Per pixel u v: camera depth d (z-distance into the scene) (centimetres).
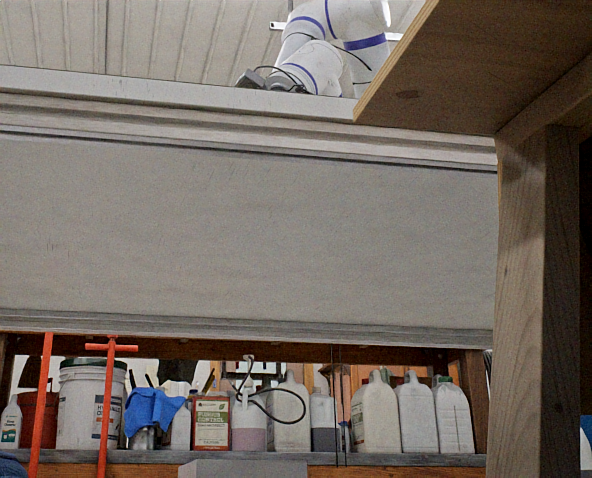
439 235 152.4
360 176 126.0
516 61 76.6
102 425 330.2
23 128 99.7
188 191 131.8
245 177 126.3
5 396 375.3
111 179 127.1
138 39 627.5
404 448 355.2
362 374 792.6
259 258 165.9
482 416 366.6
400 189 131.0
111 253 162.7
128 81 103.9
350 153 106.8
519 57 75.9
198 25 609.7
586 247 84.6
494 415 72.5
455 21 70.4
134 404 345.3
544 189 76.2
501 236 82.0
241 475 141.0
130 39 627.5
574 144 79.4
